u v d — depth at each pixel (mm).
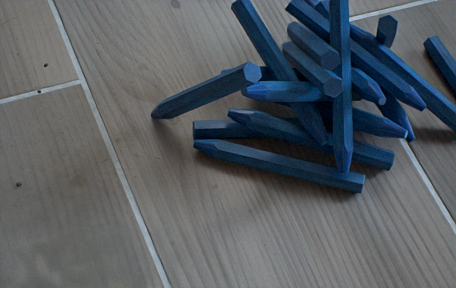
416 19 815
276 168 707
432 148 740
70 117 731
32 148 712
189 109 697
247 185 708
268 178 713
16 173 699
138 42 777
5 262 658
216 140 713
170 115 713
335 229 693
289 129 711
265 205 700
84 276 656
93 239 673
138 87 752
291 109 751
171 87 754
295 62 723
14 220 677
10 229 673
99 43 774
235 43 784
